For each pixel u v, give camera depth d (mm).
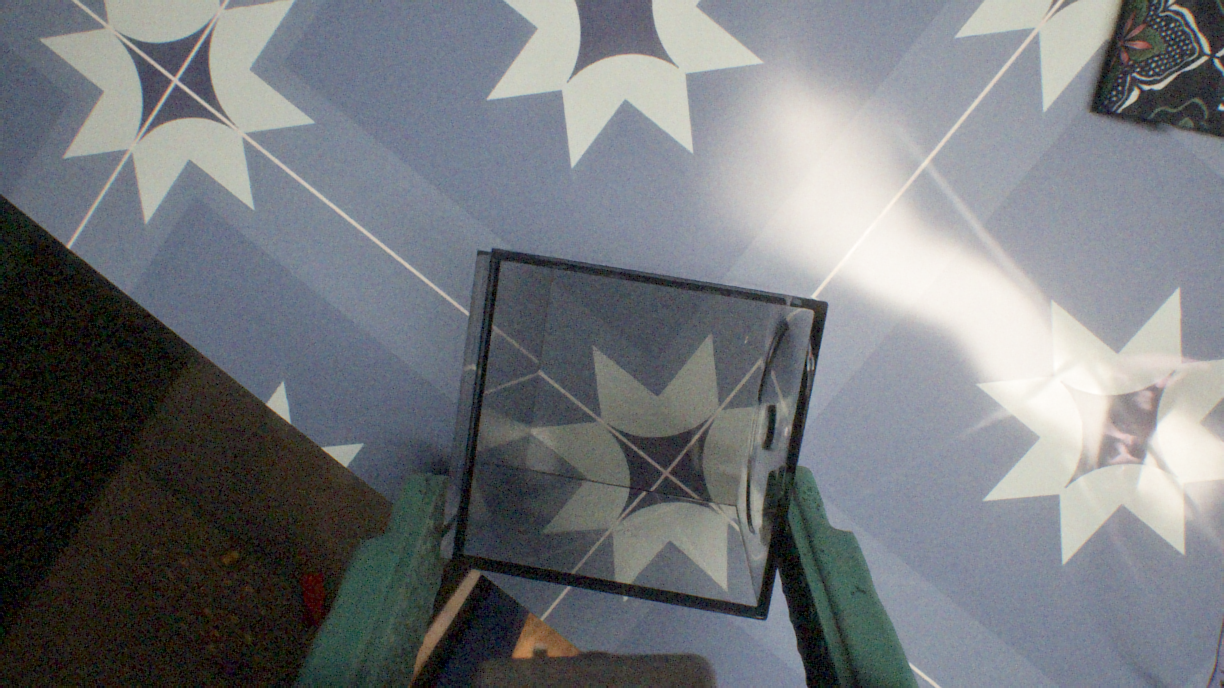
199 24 234
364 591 147
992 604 242
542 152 233
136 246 245
